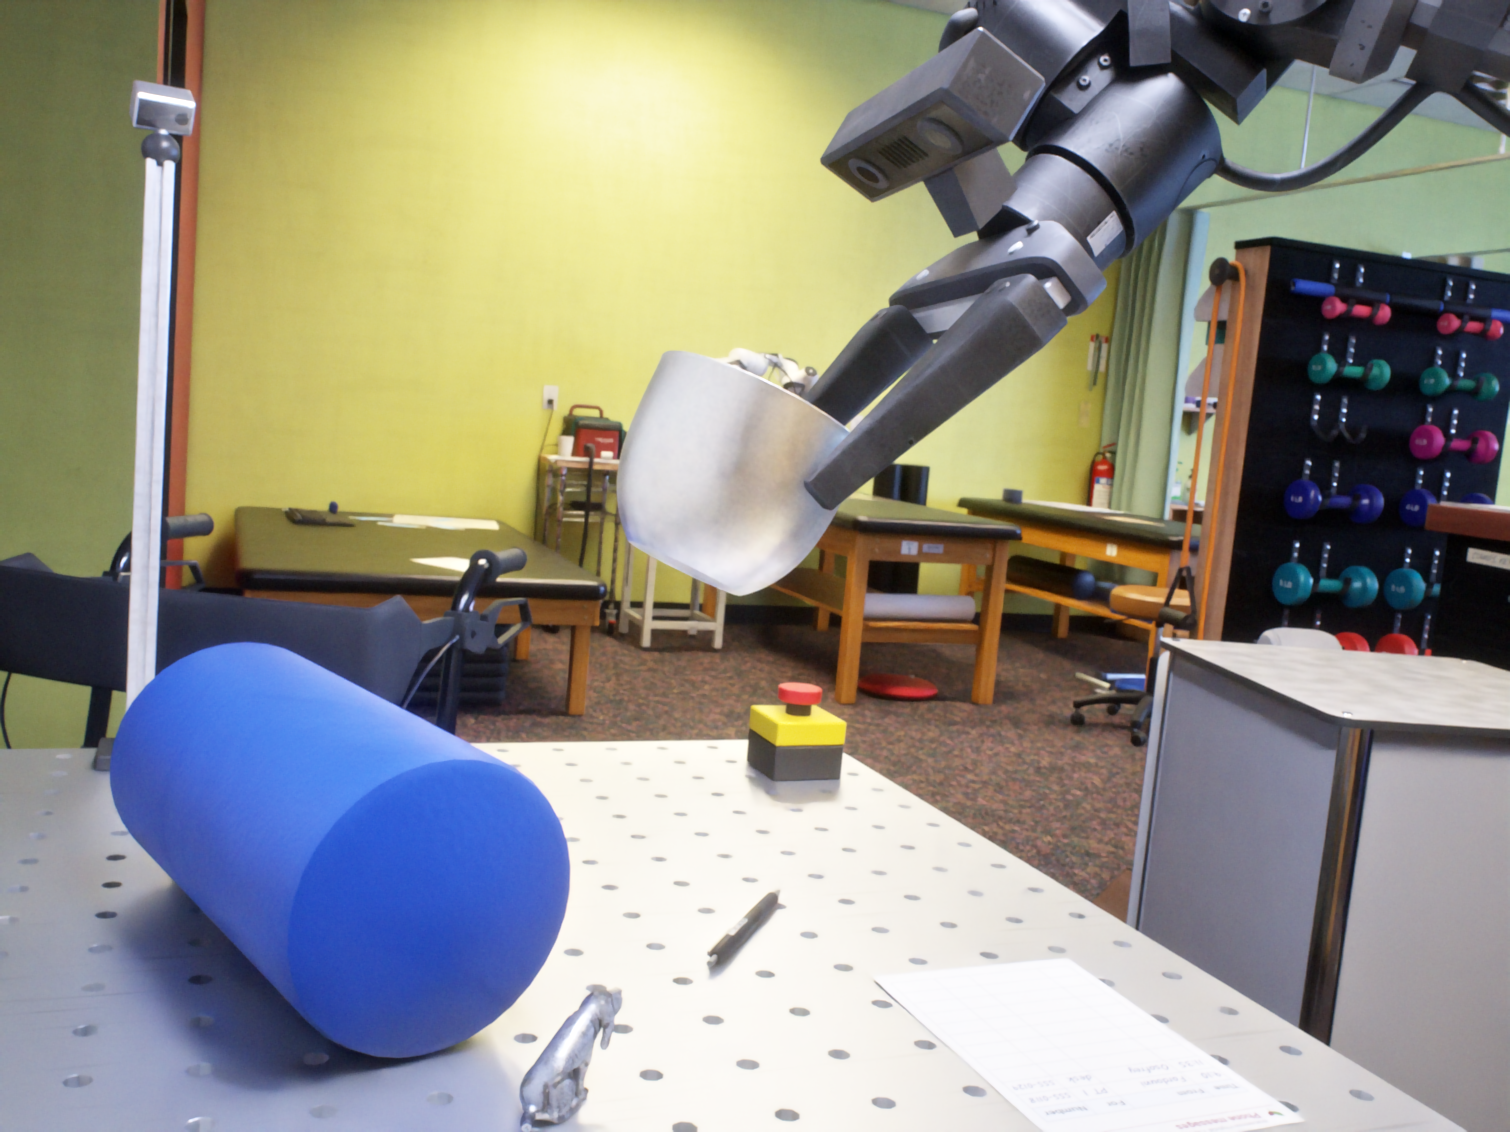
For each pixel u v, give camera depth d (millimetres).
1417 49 509
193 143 5233
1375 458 2531
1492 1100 1394
